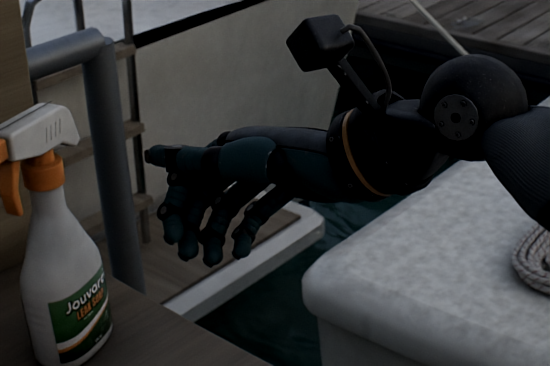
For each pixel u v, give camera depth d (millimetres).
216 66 2826
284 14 3010
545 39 3937
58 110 687
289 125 3315
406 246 1328
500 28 4101
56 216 690
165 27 4241
